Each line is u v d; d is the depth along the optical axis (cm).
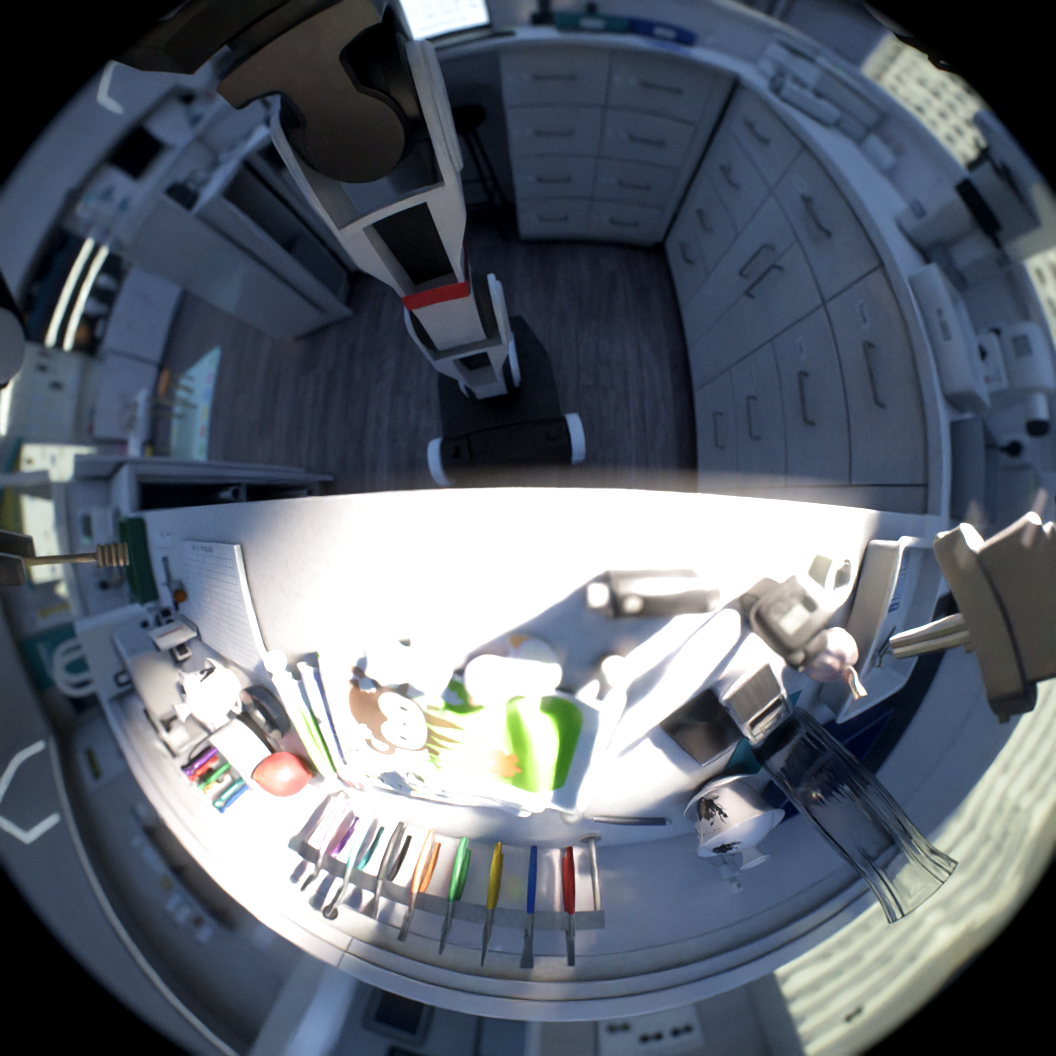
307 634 18.0
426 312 31.2
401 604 16.5
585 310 92.2
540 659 15.3
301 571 17.1
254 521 17.2
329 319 96.5
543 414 83.9
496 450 84.4
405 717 17.0
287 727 19.8
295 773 18.6
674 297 86.8
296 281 63.3
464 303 31.2
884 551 10.6
